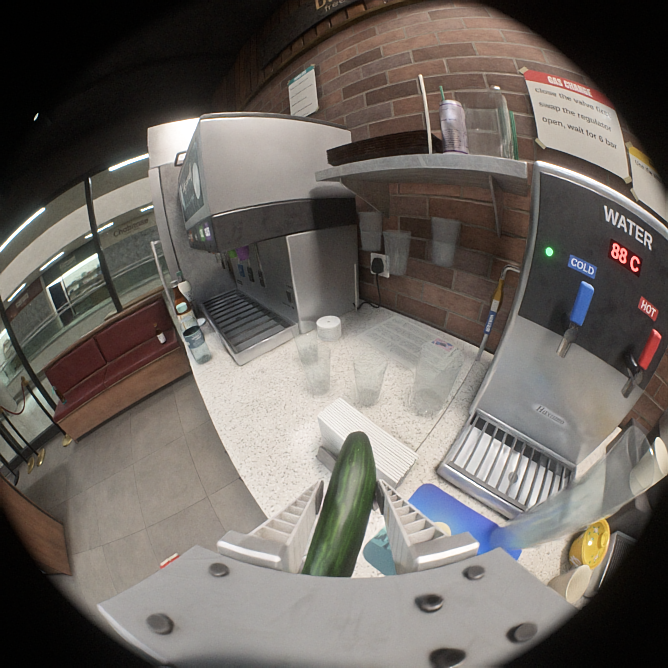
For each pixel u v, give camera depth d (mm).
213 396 534
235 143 340
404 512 88
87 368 1273
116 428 1310
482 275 524
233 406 504
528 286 224
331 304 785
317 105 552
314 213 580
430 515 258
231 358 672
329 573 83
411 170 331
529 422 284
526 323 249
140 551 505
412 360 596
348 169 409
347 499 121
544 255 183
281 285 708
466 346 621
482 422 360
